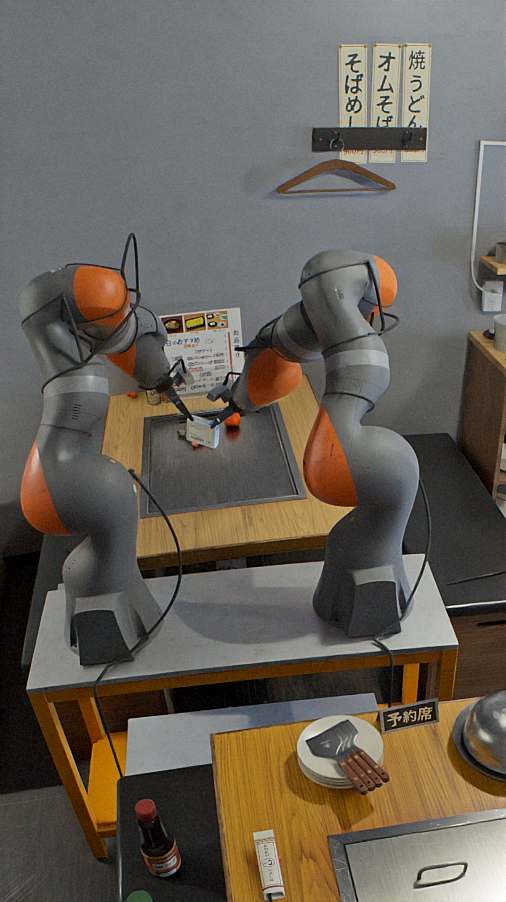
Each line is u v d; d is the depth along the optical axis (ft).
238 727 7.194
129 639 5.658
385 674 8.927
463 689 8.396
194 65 6.393
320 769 4.733
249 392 6.132
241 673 5.777
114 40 6.117
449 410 10.029
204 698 8.629
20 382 8.465
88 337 5.123
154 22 6.083
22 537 10.046
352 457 5.041
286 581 6.382
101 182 7.015
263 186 7.422
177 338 8.317
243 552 6.632
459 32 6.586
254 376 5.975
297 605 6.169
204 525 6.770
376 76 6.763
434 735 5.118
